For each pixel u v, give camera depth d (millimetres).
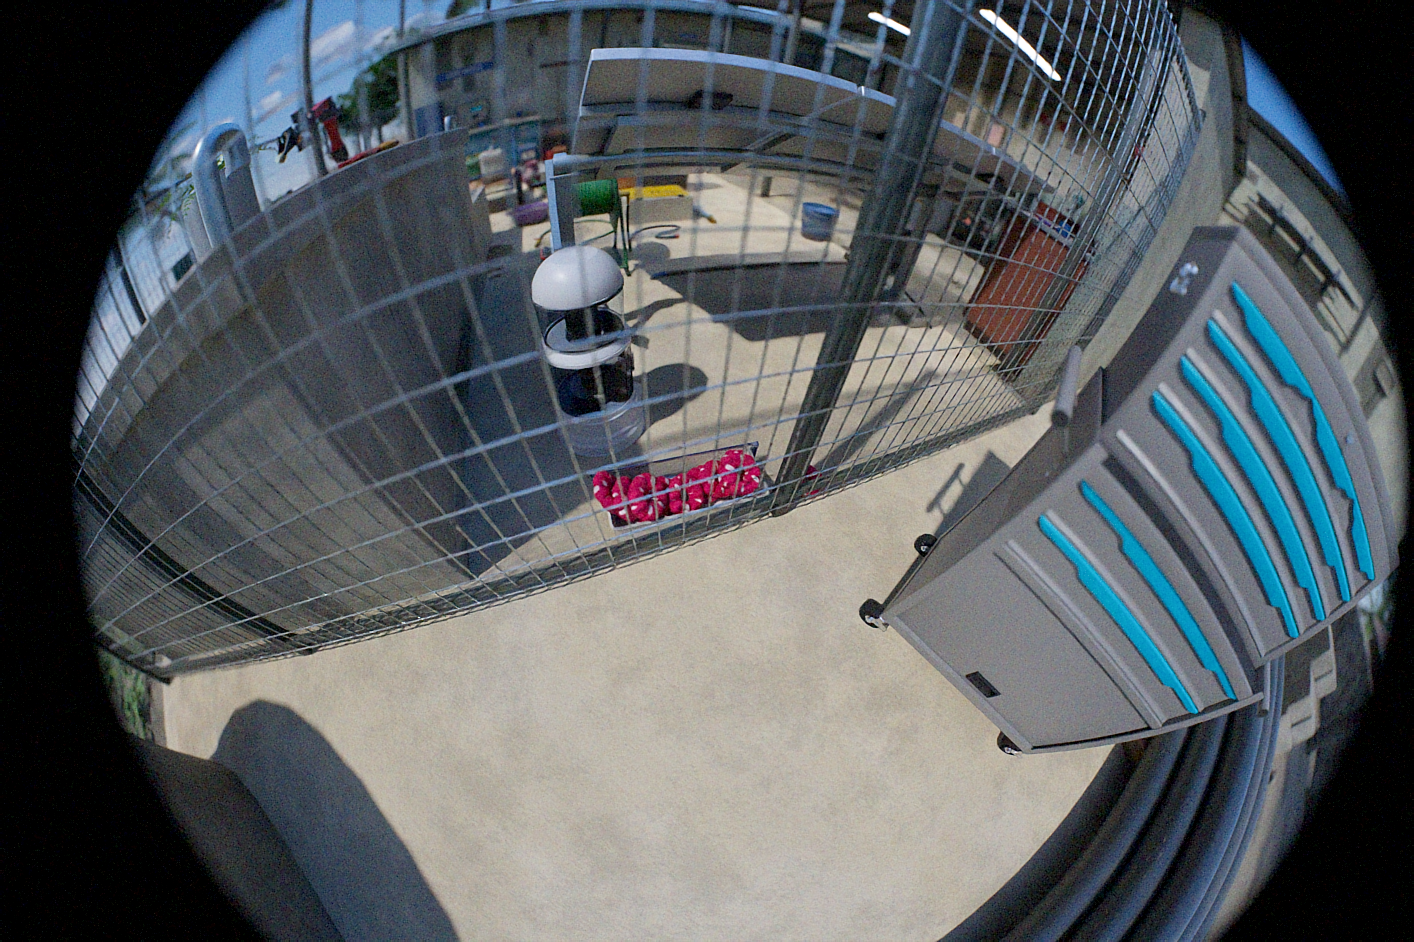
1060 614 458
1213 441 220
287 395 272
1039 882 423
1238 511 198
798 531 1073
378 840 340
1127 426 326
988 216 3036
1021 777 662
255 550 353
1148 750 522
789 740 740
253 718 324
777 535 1057
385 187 489
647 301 1695
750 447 1078
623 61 439
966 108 2659
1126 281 883
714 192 3174
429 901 286
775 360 1521
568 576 826
